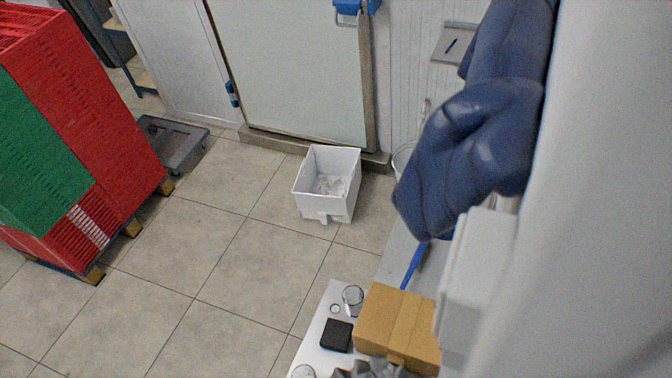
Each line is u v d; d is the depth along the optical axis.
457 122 0.718
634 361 0.132
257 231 2.685
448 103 0.734
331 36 2.246
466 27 2.002
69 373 2.230
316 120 2.779
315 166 2.866
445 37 1.988
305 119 2.813
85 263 2.434
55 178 2.145
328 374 1.221
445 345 0.705
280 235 2.647
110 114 2.353
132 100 3.714
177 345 2.266
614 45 0.081
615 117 0.075
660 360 0.123
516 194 0.688
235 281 2.474
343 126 2.724
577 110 0.105
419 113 2.510
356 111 2.582
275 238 2.637
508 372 0.174
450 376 0.885
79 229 2.344
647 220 0.089
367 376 1.153
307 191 2.745
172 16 2.681
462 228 0.664
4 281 2.642
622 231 0.094
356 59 2.295
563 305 0.124
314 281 2.422
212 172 3.056
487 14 0.926
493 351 0.166
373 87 2.485
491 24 0.868
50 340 2.359
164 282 2.519
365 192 2.794
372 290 1.236
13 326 2.438
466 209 0.731
